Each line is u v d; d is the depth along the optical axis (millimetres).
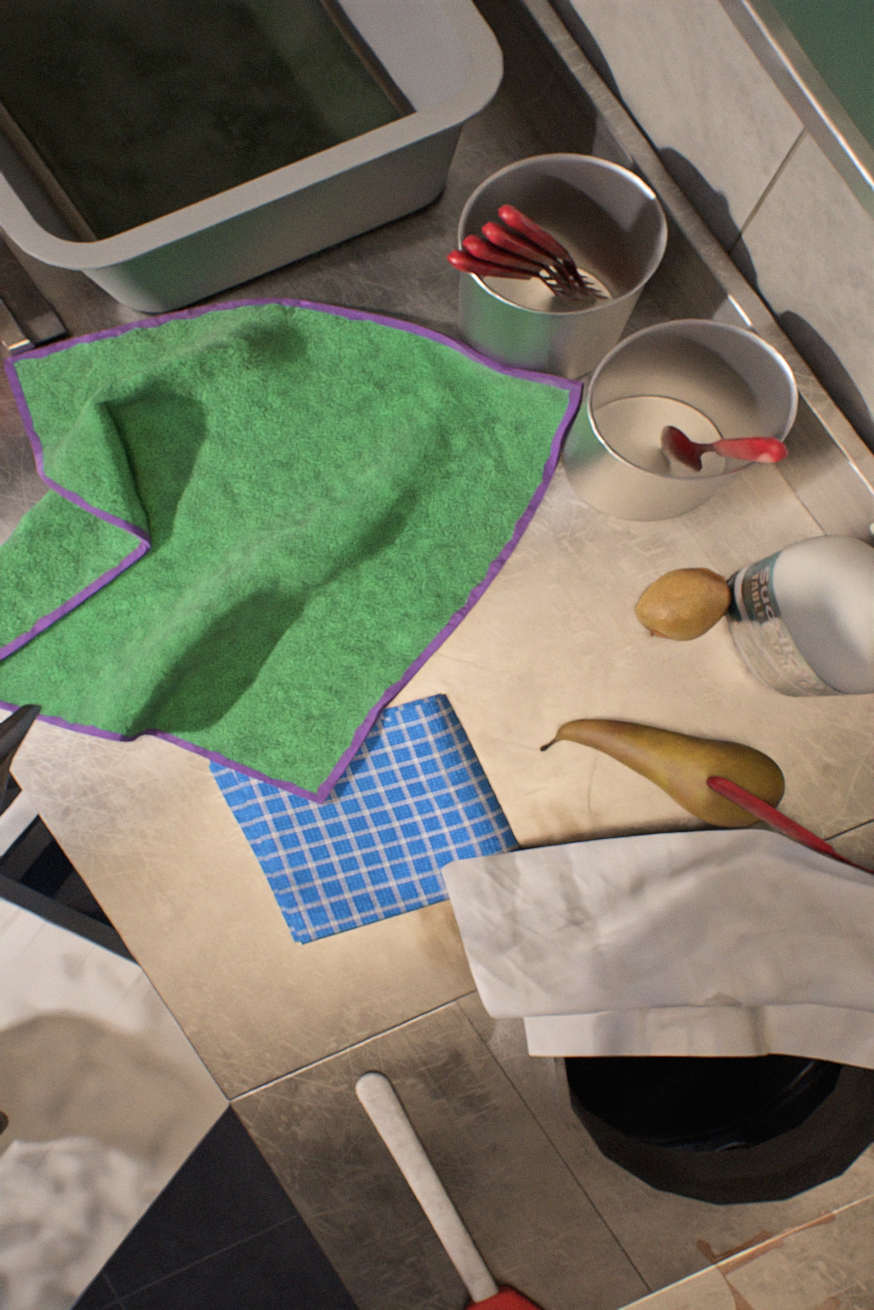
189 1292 1514
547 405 700
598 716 697
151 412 697
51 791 693
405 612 696
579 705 697
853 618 530
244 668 694
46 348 710
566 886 658
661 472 708
